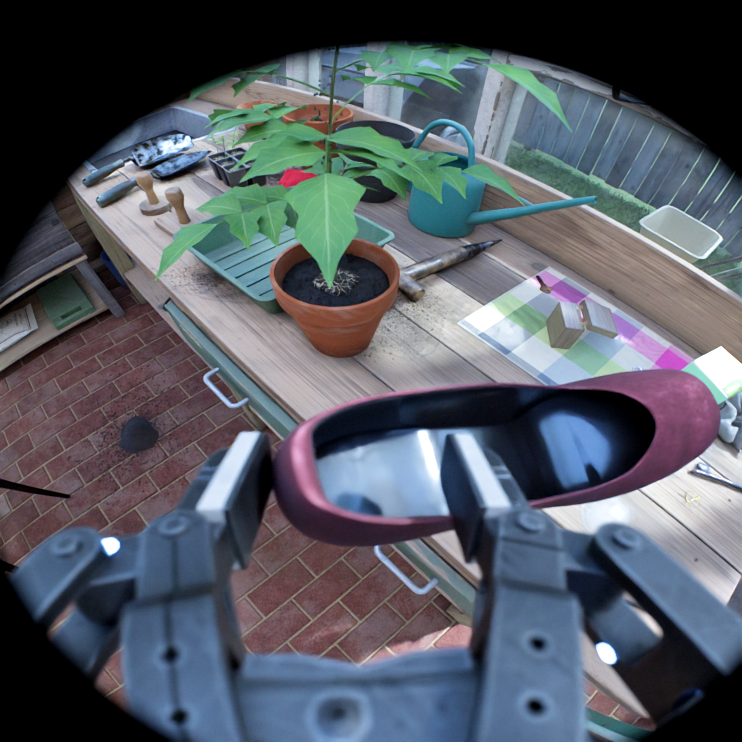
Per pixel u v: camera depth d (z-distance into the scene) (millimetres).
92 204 717
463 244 719
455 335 592
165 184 765
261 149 229
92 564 58
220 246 645
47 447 1311
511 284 670
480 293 649
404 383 536
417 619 1157
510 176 657
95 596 59
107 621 63
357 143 235
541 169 2842
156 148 804
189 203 726
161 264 298
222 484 81
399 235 715
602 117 2392
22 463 1264
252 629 1097
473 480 88
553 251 710
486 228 757
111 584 59
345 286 454
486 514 81
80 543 59
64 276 1628
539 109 2666
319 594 1168
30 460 1275
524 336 603
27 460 1273
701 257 1444
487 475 91
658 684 55
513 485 94
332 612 1145
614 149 2531
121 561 63
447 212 669
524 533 72
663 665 55
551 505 154
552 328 594
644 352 614
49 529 1161
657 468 186
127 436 1334
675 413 185
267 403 597
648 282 617
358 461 147
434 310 615
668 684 53
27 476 1246
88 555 58
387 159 232
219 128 305
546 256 727
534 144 2935
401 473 151
